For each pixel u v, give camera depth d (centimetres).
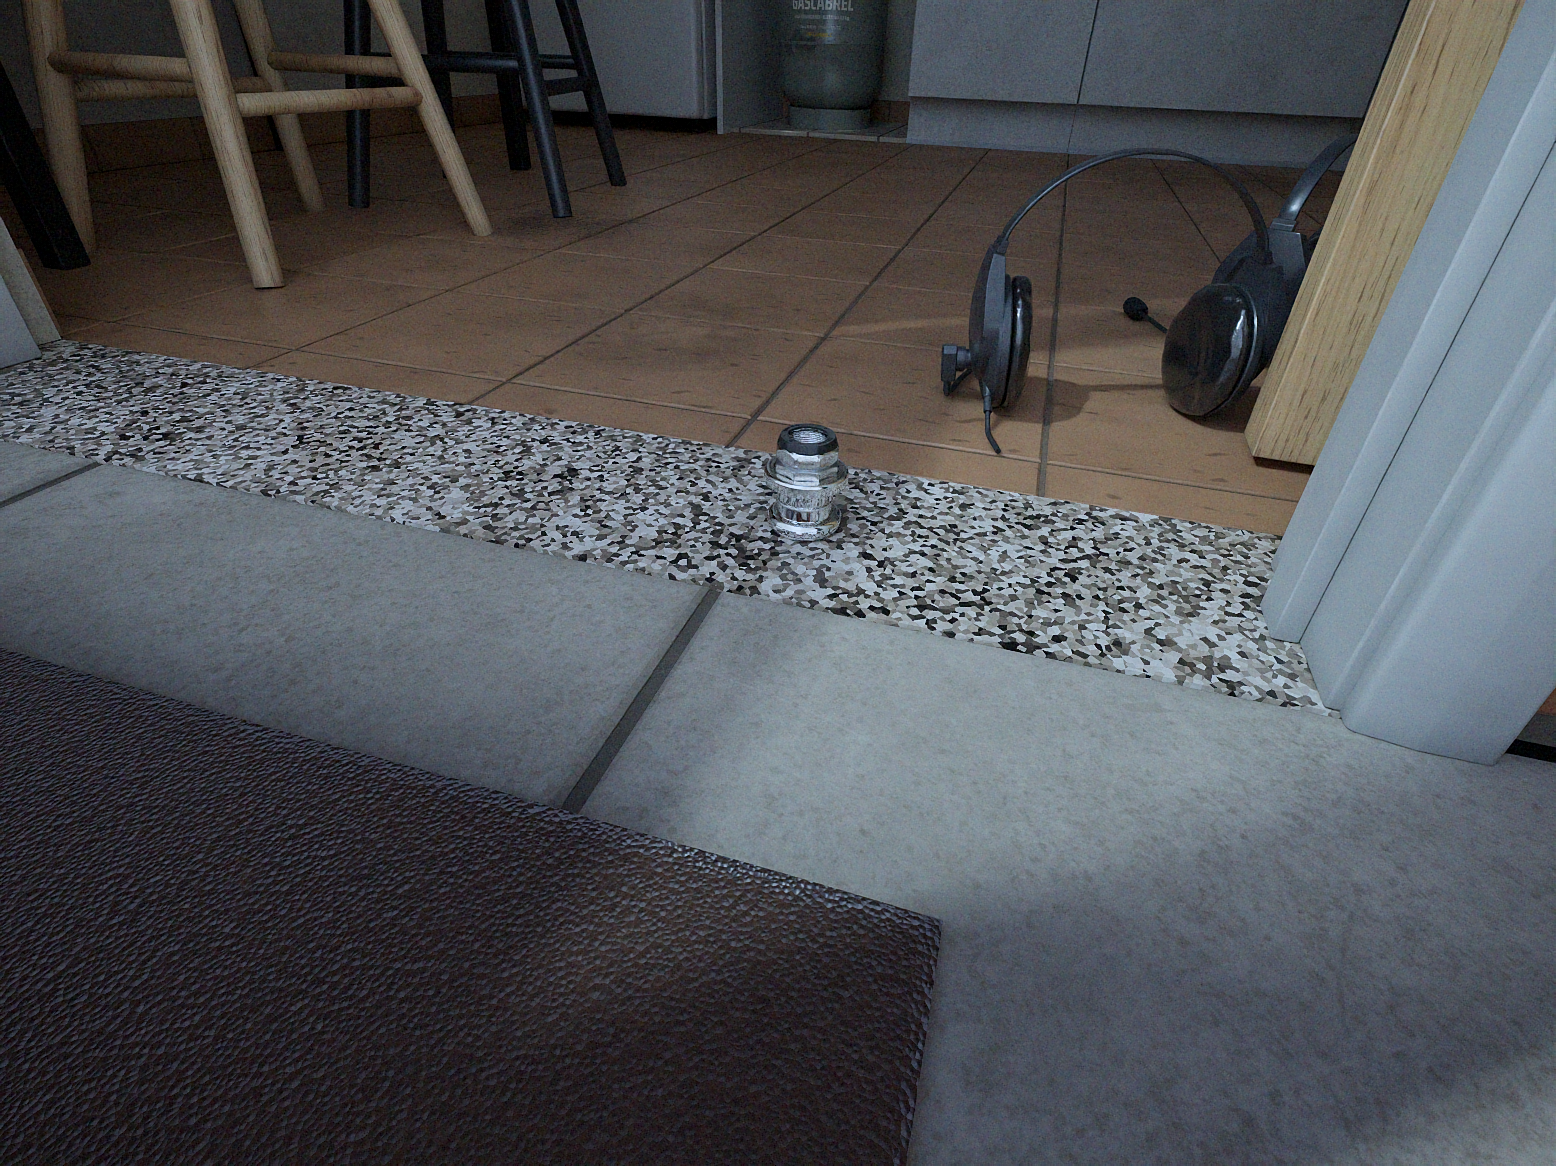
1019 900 24.8
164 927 22.2
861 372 63.7
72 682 30.2
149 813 25.4
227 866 23.8
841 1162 18.0
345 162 152.8
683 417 55.1
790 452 39.6
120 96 86.1
